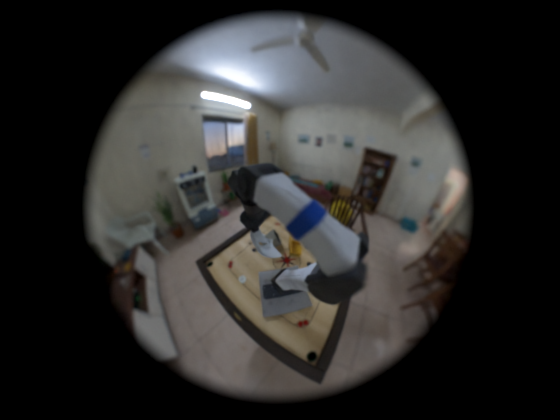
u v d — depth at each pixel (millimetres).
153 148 757
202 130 1289
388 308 458
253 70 826
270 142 2701
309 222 120
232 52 424
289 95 1662
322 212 131
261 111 2089
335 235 112
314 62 611
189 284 744
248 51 454
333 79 870
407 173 1302
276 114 2538
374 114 1263
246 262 524
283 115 2630
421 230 1365
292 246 633
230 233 1561
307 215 121
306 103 1979
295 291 372
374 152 1686
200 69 535
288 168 3484
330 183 2334
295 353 157
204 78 743
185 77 546
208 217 1611
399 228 1574
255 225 303
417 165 1057
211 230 1574
